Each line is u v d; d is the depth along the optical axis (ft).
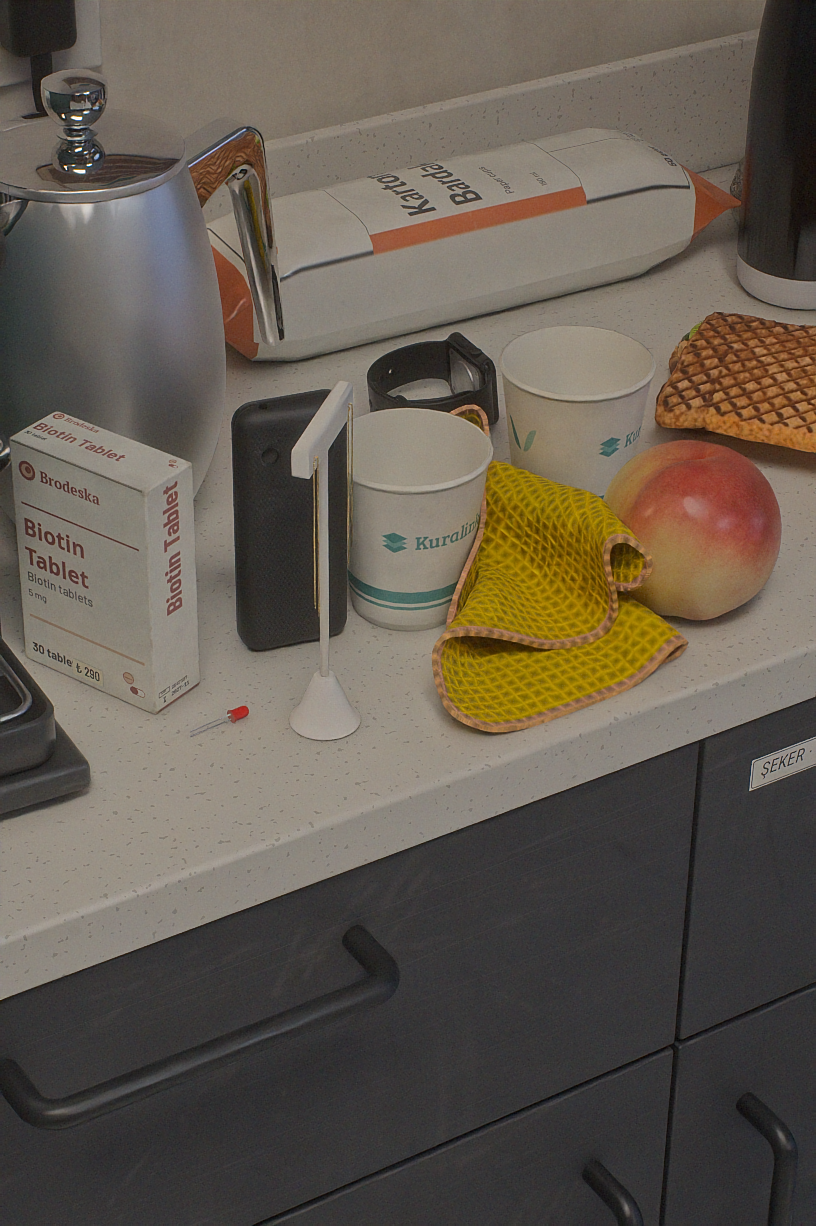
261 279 4.326
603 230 4.853
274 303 4.365
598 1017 4.130
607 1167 4.323
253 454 3.747
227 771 3.692
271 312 4.372
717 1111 4.412
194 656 3.829
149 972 3.574
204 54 4.757
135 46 4.676
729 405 4.355
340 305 4.639
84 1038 3.567
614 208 4.841
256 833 3.576
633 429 4.142
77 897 3.460
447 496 3.844
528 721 3.782
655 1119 4.331
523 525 4.058
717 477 3.892
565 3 5.127
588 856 3.940
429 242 4.675
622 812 3.935
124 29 4.649
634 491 3.931
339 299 4.632
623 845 3.971
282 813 3.614
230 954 3.640
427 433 4.024
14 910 3.437
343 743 3.750
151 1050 3.645
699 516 3.866
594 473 4.146
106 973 3.533
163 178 3.854
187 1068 3.511
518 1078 4.095
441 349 4.564
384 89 4.997
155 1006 3.610
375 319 4.691
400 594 3.943
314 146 4.872
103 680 3.834
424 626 3.985
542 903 3.935
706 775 3.998
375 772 3.693
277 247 4.570
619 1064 4.213
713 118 5.350
